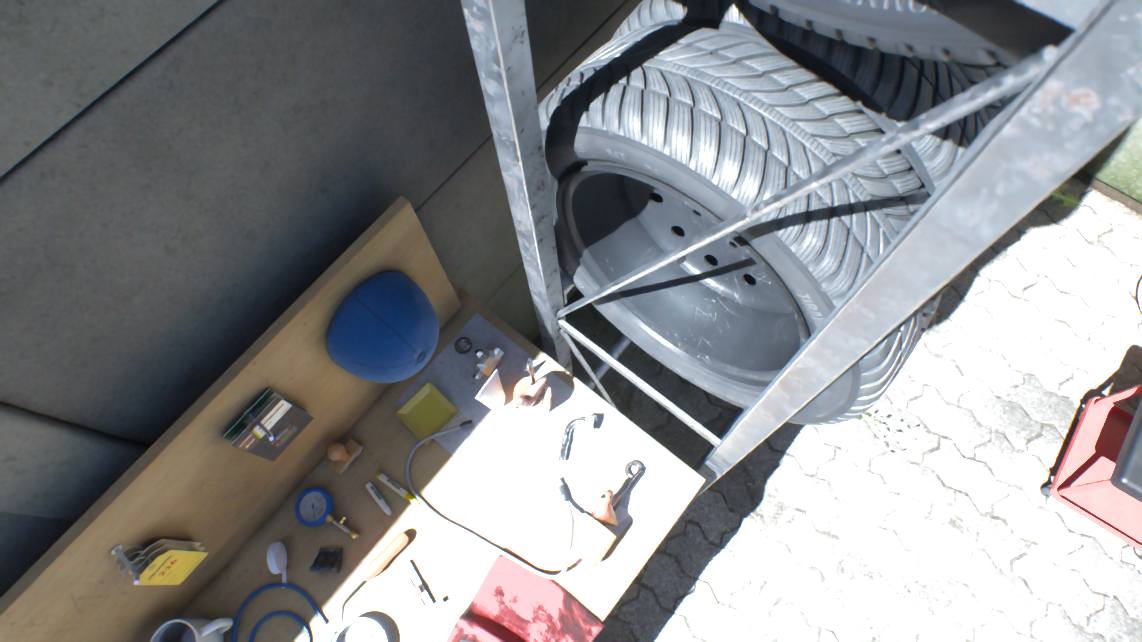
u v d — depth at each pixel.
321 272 1.072
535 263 1.037
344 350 1.017
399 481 1.260
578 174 0.908
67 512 0.892
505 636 1.132
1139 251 2.267
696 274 1.140
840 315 0.563
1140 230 2.297
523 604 1.168
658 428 2.121
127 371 0.858
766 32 0.775
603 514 1.156
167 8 0.628
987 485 2.005
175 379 0.941
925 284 0.459
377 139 0.990
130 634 1.084
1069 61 0.285
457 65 1.039
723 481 2.049
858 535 1.970
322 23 0.785
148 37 0.630
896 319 0.513
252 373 0.938
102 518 0.857
